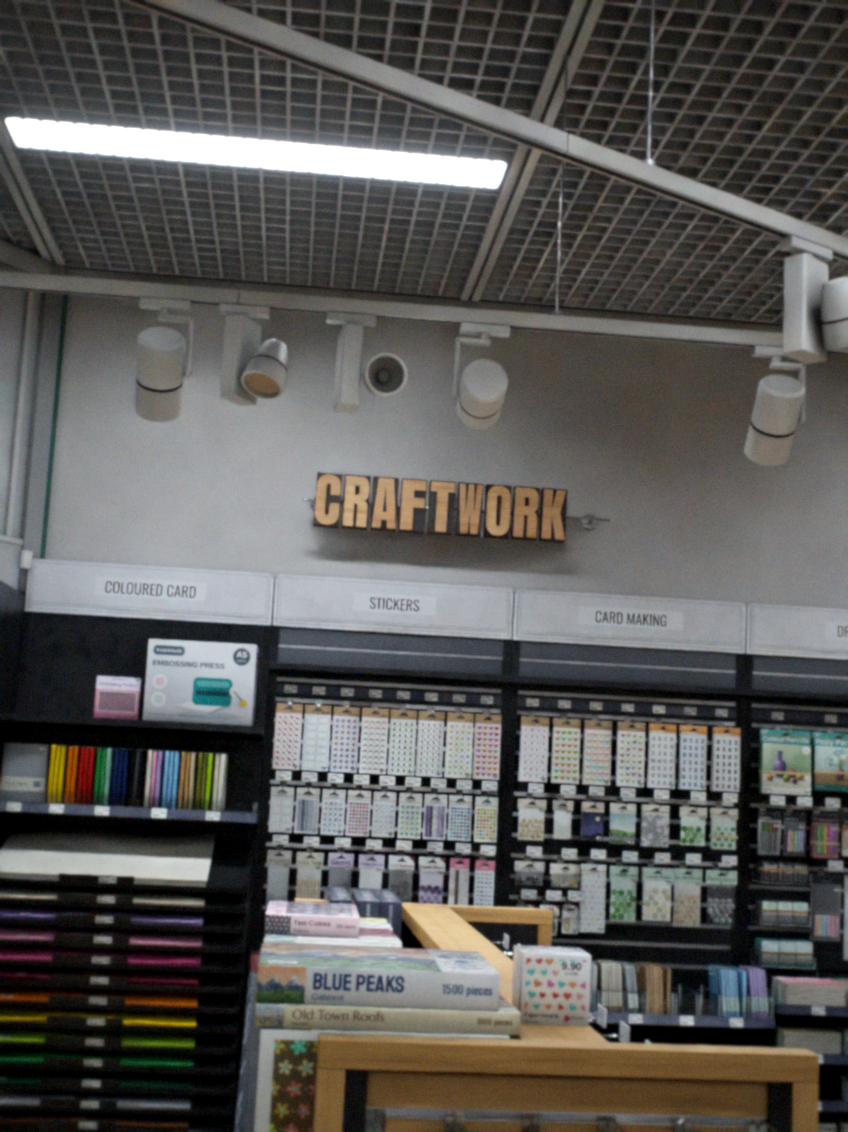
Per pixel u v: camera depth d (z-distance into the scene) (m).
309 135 4.265
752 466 5.648
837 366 5.739
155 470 5.415
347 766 5.209
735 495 5.625
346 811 5.245
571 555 5.528
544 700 5.368
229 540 5.407
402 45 3.696
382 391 3.452
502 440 5.563
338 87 3.935
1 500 5.170
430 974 1.951
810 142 4.118
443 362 5.582
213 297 3.460
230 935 4.762
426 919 3.379
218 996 4.716
